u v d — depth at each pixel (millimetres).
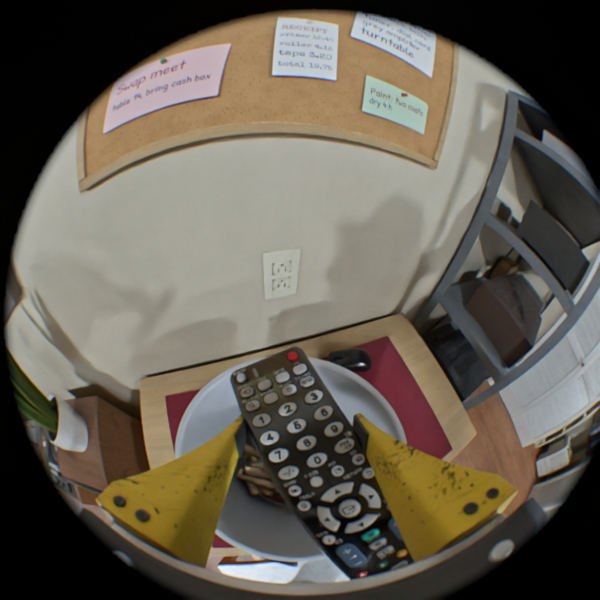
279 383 111
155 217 207
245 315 445
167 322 359
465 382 730
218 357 522
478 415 1242
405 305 720
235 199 250
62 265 128
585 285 367
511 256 925
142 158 122
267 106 146
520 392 1116
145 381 417
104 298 236
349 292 529
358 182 297
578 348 486
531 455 831
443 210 410
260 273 377
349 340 603
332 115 179
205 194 223
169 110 91
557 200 277
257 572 209
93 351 286
